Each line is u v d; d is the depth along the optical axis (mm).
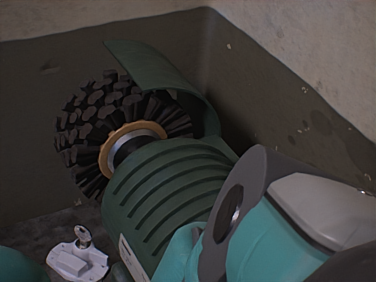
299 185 77
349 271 54
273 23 639
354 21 534
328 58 576
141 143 611
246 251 75
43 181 773
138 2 690
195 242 108
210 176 503
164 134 628
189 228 115
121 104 592
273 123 686
